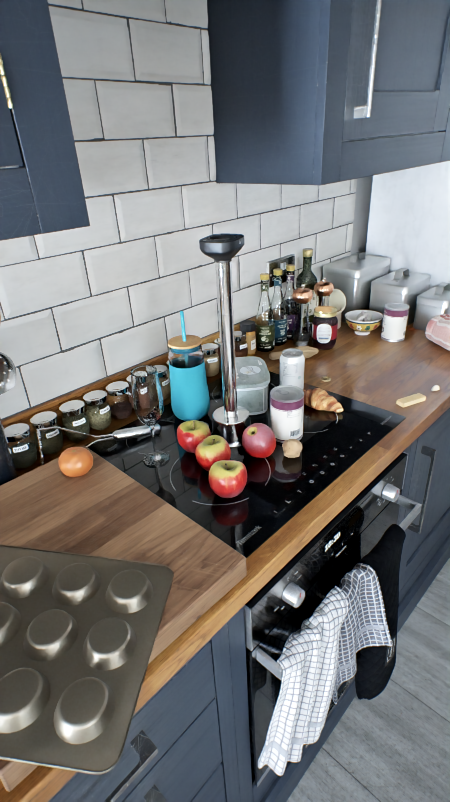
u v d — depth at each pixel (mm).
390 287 1625
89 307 1102
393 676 1525
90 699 537
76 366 1125
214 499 917
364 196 1828
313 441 1074
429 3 1171
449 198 1591
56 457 1077
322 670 946
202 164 1214
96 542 776
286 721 897
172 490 947
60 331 1069
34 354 1040
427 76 1268
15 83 578
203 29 1108
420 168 1618
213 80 1157
